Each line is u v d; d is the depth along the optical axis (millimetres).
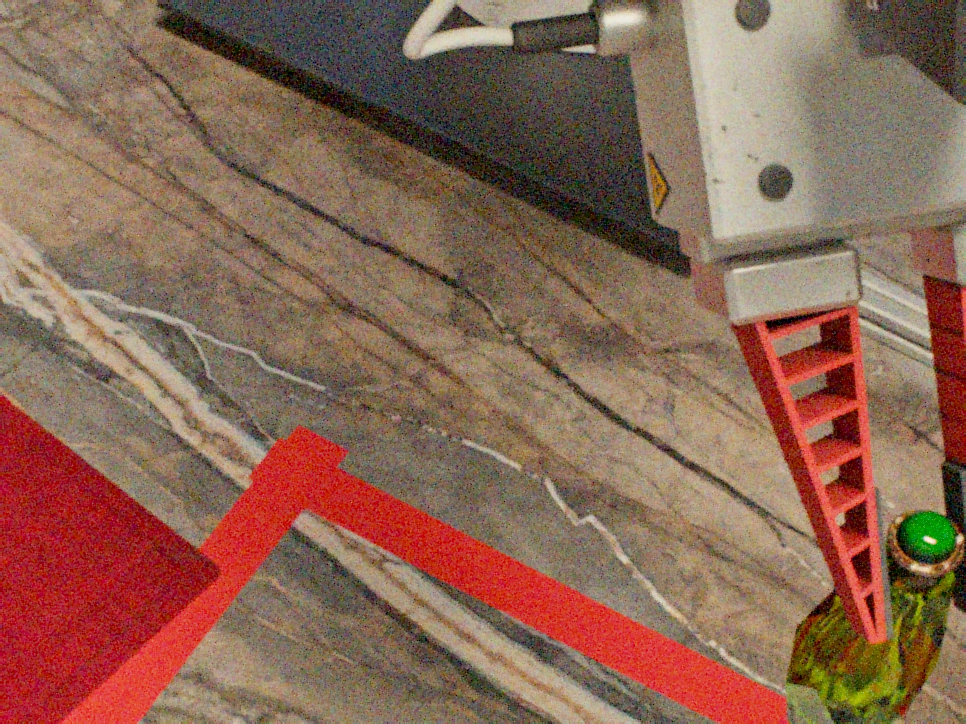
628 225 865
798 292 345
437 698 742
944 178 336
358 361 833
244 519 779
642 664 762
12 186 867
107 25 934
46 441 788
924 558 362
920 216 352
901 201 336
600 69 919
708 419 837
